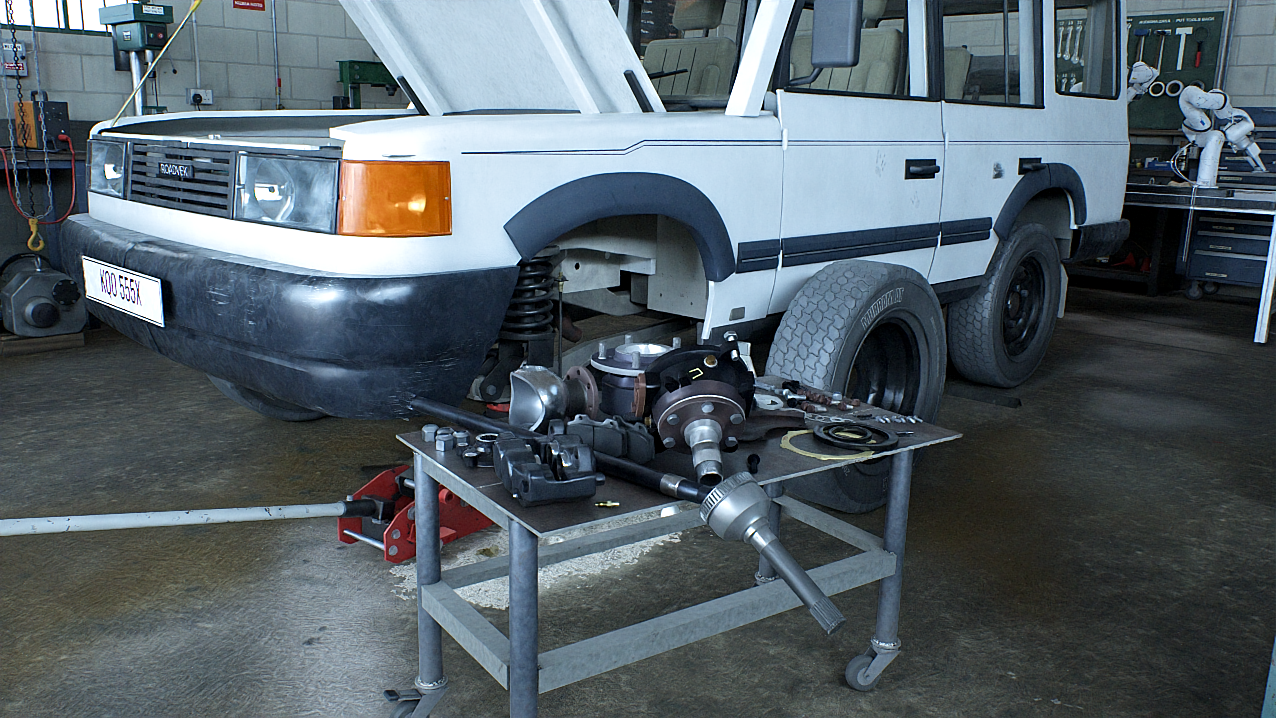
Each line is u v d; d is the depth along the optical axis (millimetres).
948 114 3617
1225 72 7083
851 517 2946
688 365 1624
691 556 2652
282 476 3166
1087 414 4096
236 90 6112
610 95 2993
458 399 2244
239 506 2915
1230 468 3468
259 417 3777
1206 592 2516
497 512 1507
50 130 5017
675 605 2379
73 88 5482
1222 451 3655
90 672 2034
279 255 2229
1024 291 4461
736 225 2822
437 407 1900
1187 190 5682
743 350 2979
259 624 2242
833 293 2749
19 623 2221
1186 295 7081
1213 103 5419
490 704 1957
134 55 5424
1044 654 2197
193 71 5913
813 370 2666
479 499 1555
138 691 1971
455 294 2146
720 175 2739
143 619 2252
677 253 2995
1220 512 3058
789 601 1809
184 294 2314
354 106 6236
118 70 5519
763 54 2869
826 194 3108
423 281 2091
